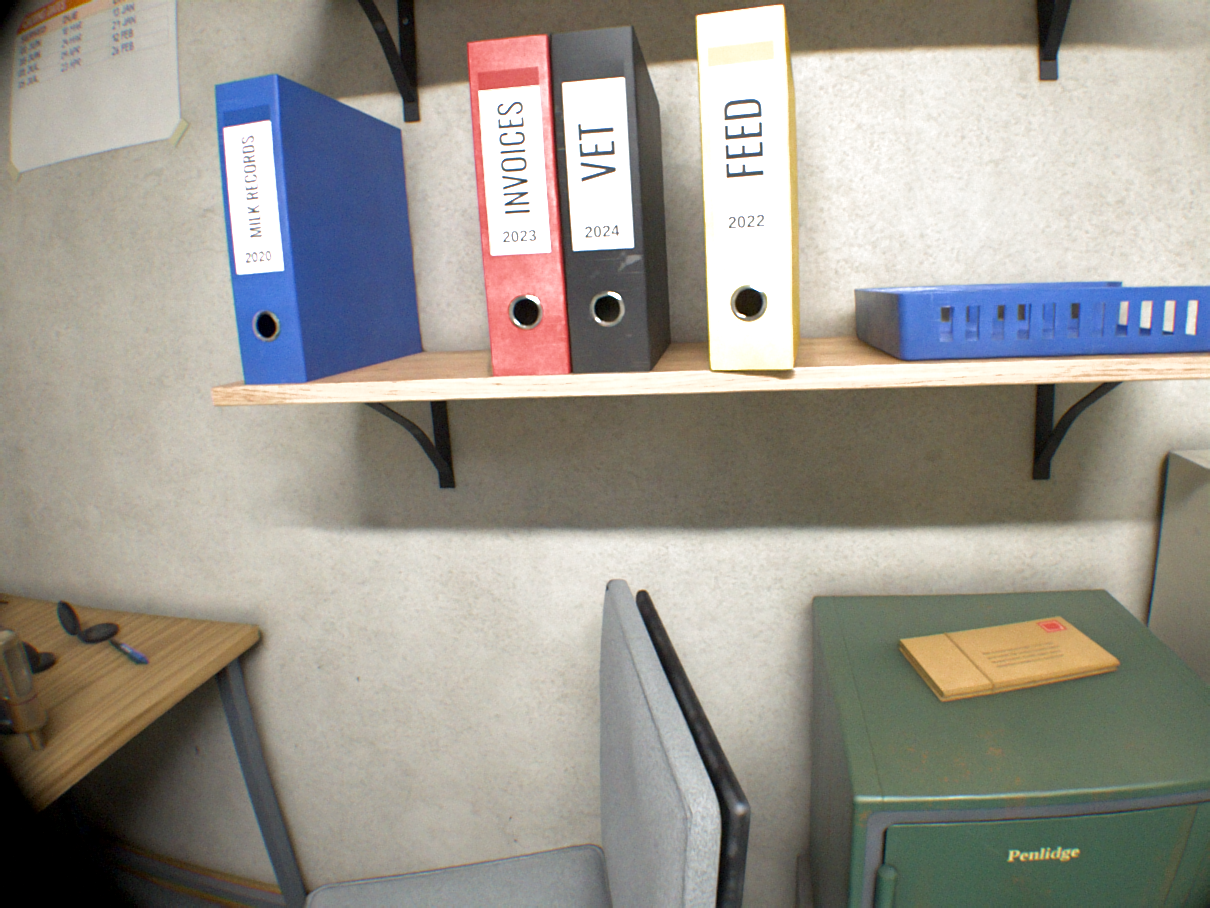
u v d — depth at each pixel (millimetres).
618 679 710
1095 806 533
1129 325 593
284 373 676
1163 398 864
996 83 821
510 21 872
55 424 1068
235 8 906
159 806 1207
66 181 985
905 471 921
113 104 950
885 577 950
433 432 986
